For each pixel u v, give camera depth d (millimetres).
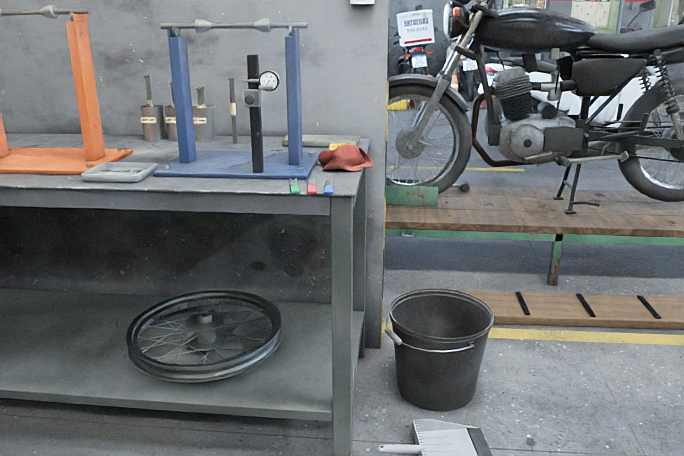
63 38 1908
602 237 2622
